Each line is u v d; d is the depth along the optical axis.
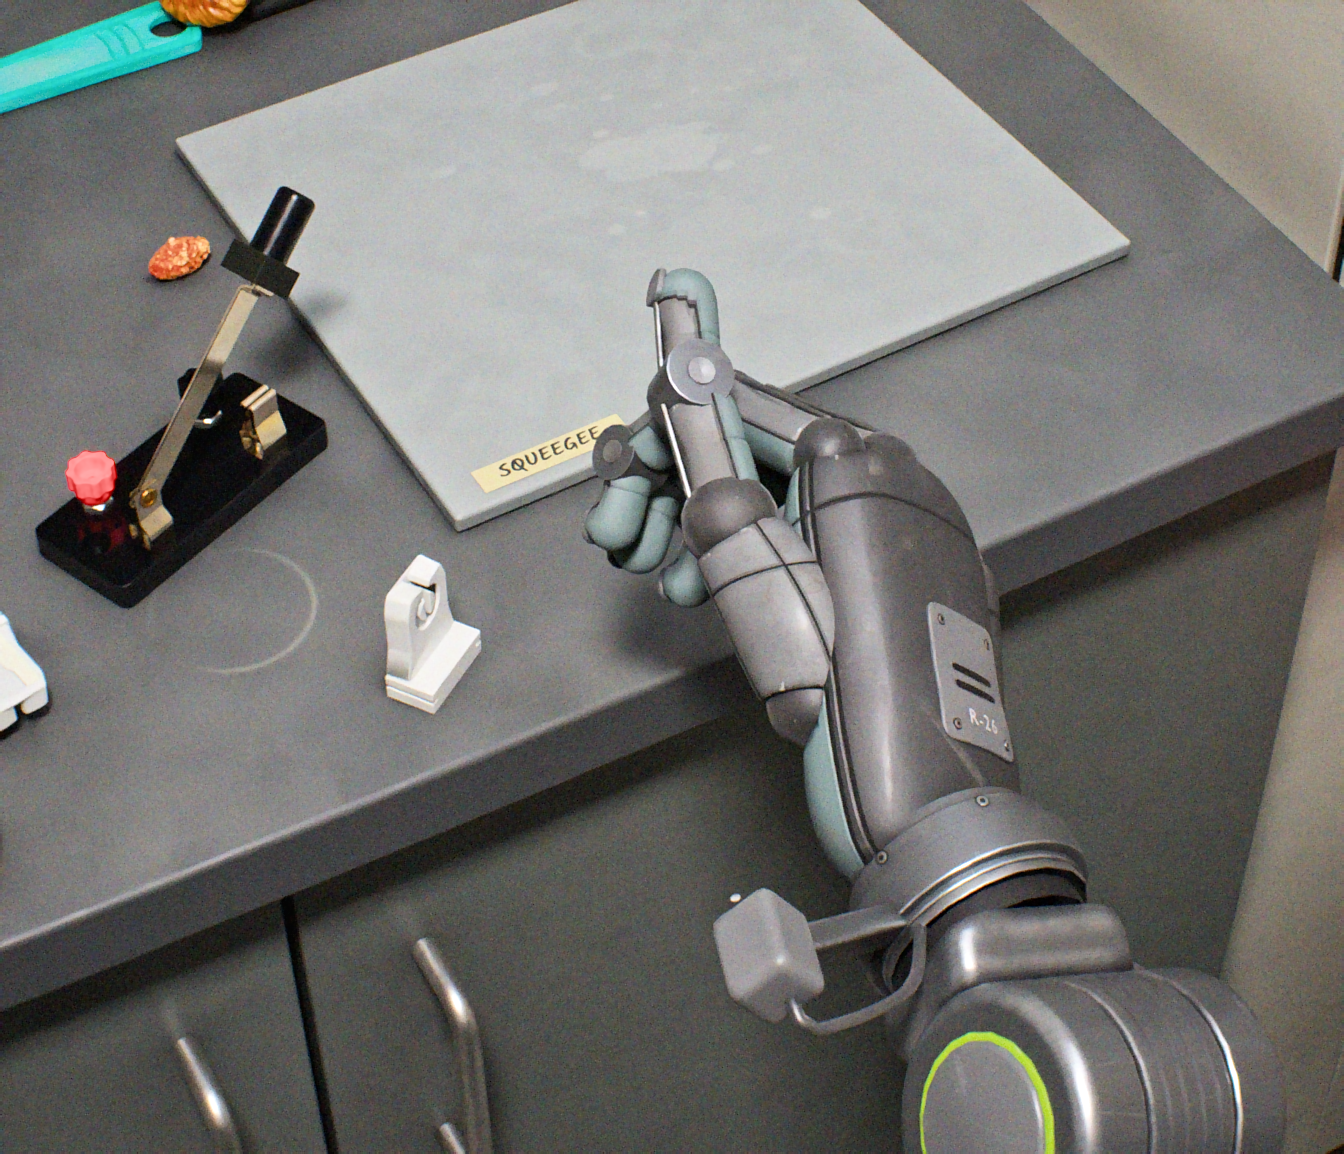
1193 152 1.204
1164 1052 0.644
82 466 0.954
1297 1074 1.579
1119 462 0.988
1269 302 1.055
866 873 0.705
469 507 0.960
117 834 0.859
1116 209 1.099
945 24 1.198
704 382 0.757
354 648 0.921
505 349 1.024
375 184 1.100
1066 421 1.005
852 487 0.741
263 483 0.971
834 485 0.742
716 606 0.743
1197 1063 0.648
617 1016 1.059
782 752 1.008
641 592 0.940
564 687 0.908
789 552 0.734
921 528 0.749
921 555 0.744
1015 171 1.105
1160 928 1.245
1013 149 1.116
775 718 0.731
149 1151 0.961
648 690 0.909
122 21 1.193
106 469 0.947
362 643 0.923
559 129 1.127
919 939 0.681
